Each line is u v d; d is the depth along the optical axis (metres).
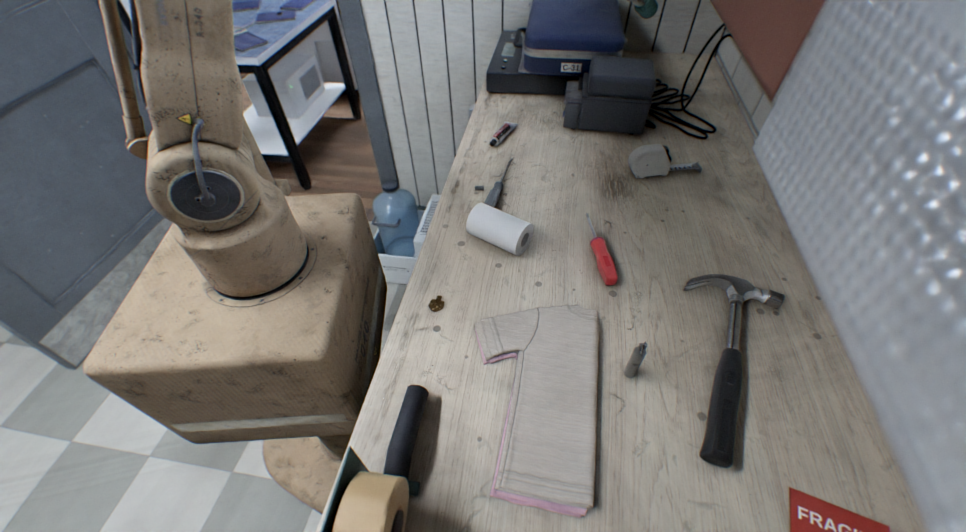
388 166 1.878
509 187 0.894
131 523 1.283
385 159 1.852
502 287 0.713
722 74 1.232
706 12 1.258
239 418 0.682
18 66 1.348
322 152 2.632
